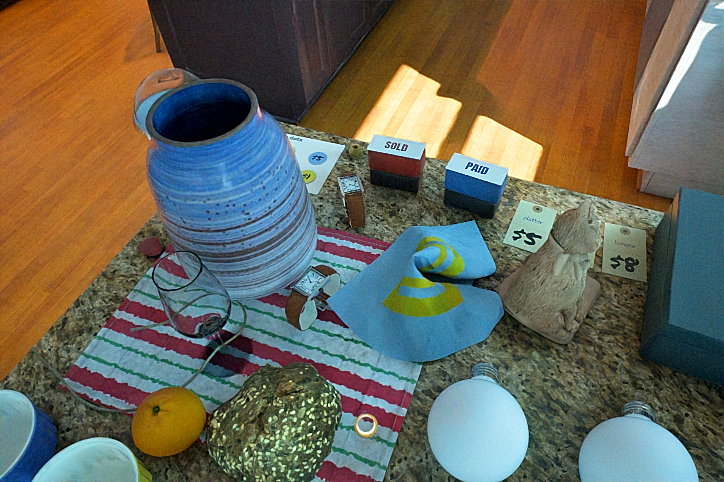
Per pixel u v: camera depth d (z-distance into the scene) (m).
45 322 1.583
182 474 0.421
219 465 0.424
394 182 0.614
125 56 2.603
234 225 0.425
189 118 0.471
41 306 1.622
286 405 0.408
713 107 1.504
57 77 2.503
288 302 0.473
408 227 0.584
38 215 1.888
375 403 0.450
